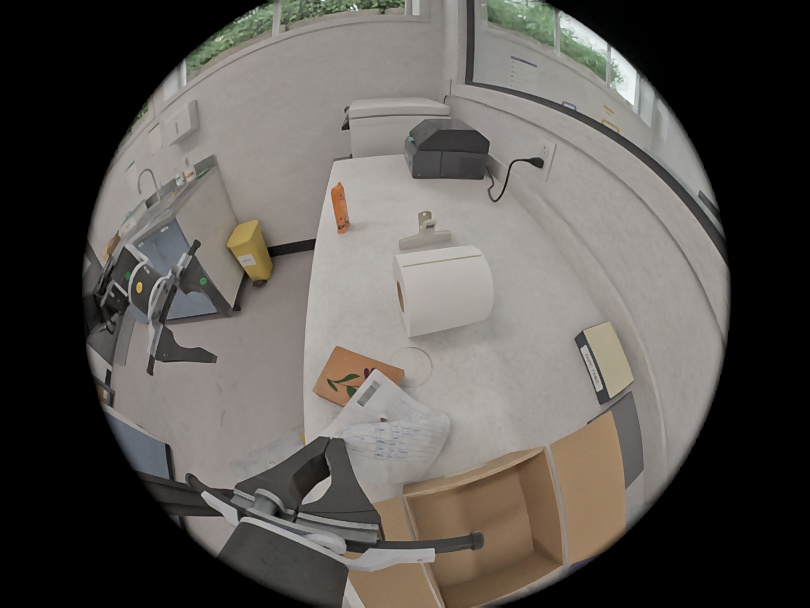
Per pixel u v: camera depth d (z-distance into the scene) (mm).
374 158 775
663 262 203
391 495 208
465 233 493
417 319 275
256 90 743
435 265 280
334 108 1004
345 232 492
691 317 135
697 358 107
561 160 410
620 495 75
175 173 885
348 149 1233
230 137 920
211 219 1061
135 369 930
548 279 416
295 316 1400
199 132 768
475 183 653
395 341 339
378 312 369
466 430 260
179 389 982
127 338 1087
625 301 311
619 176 253
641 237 248
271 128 988
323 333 344
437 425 231
